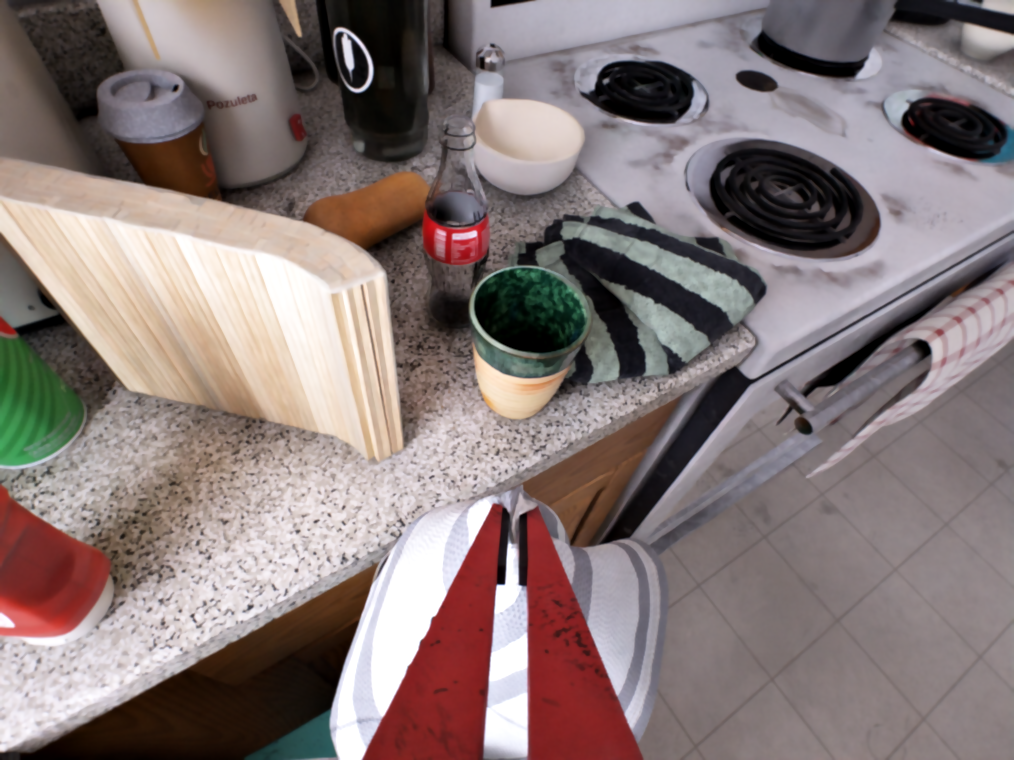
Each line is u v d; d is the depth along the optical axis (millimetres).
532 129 617
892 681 1211
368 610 232
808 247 602
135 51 457
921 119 790
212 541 361
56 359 429
